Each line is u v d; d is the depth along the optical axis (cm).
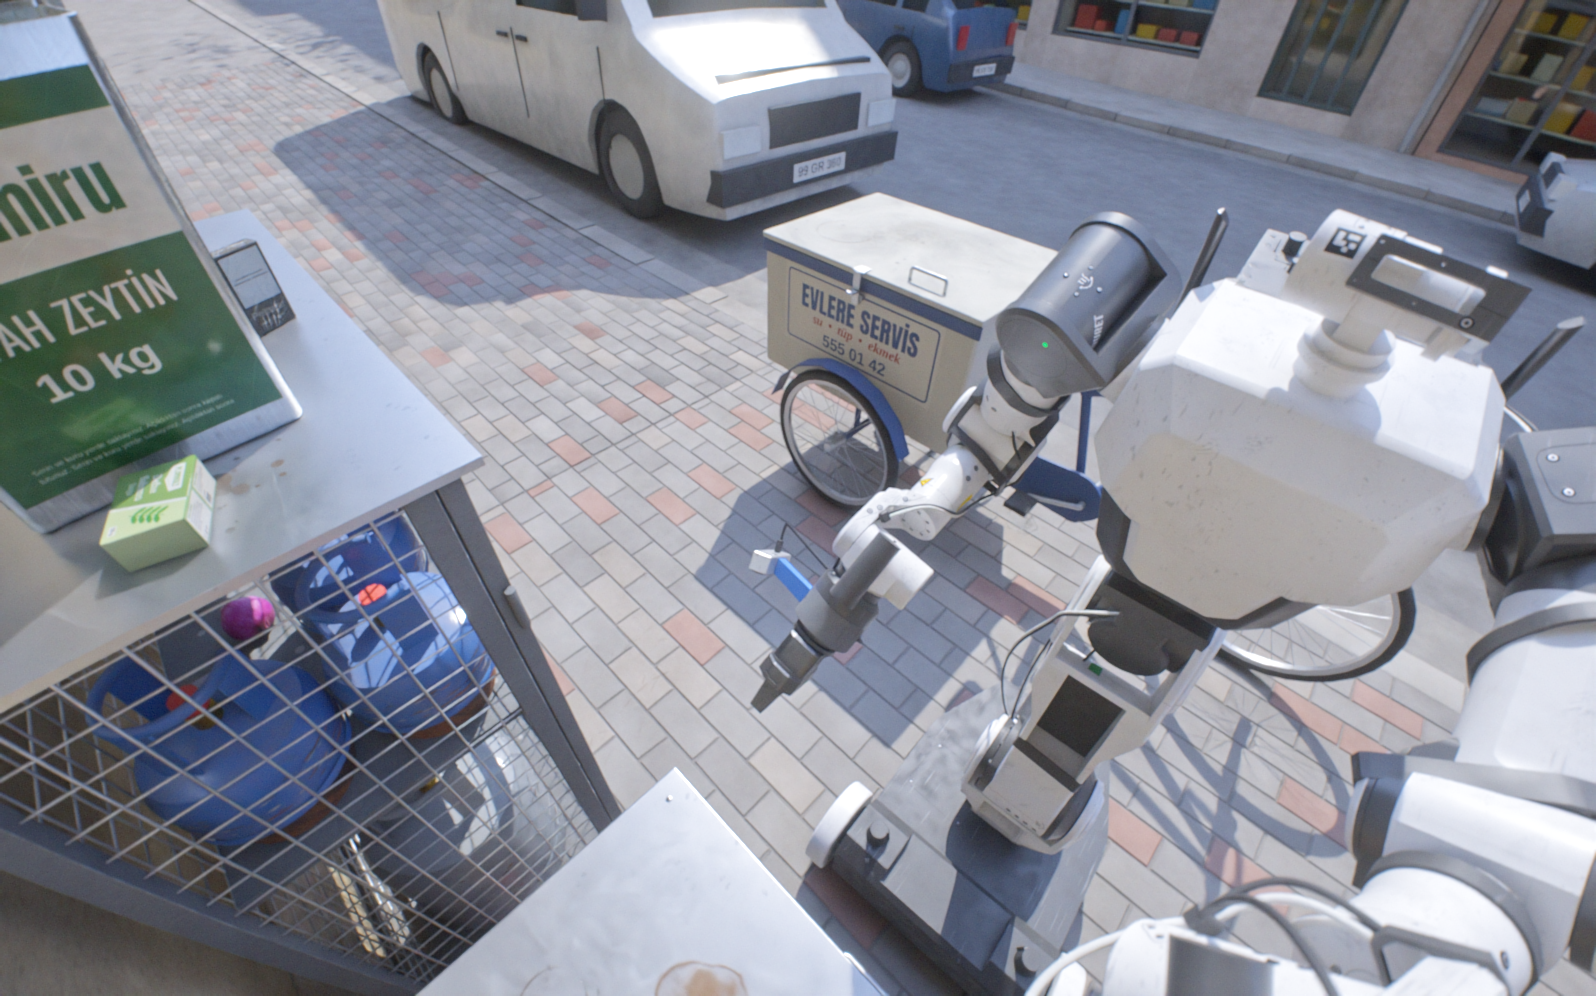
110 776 75.1
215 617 95.2
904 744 163.0
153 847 74.5
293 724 67.2
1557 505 38.0
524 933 63.9
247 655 90.6
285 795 66.5
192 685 62.9
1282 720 170.5
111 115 40.5
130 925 61.7
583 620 187.8
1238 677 180.5
